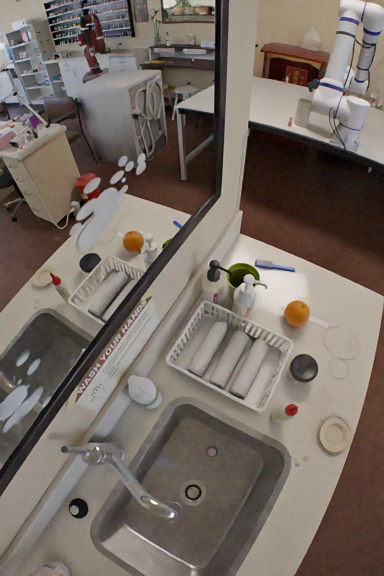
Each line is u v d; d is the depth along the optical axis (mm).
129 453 551
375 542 907
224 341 687
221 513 577
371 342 658
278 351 660
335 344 665
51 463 409
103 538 458
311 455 524
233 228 789
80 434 474
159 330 607
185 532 554
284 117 1675
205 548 528
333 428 547
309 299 743
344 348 656
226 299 757
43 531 442
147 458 584
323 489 479
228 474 633
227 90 410
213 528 557
